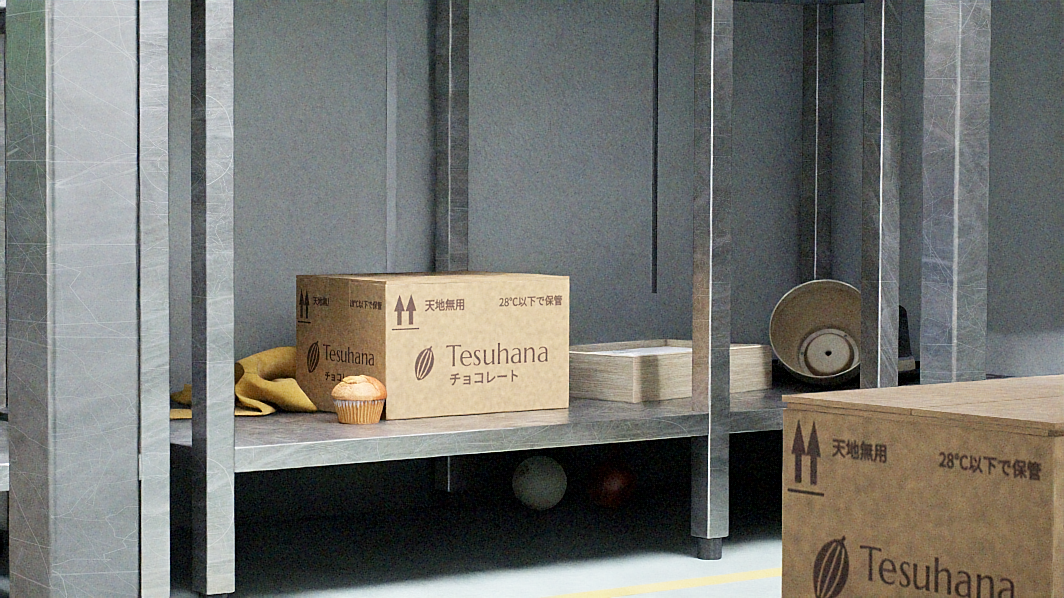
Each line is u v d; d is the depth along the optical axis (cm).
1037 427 143.8
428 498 389.8
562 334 339.9
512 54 396.1
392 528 366.1
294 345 374.0
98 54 92.9
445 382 328.5
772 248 431.5
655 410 338.6
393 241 383.8
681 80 417.5
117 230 93.7
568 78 403.1
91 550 93.6
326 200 376.3
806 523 158.5
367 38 379.5
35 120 92.6
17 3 93.6
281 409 337.6
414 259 386.5
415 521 373.5
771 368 372.4
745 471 429.6
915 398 158.0
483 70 392.8
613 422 325.5
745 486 416.8
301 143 373.3
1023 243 400.5
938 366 196.1
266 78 369.1
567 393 340.9
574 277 405.6
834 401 156.3
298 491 375.3
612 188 409.5
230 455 291.0
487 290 332.0
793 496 159.3
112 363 93.8
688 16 417.8
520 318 335.5
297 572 325.6
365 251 381.0
